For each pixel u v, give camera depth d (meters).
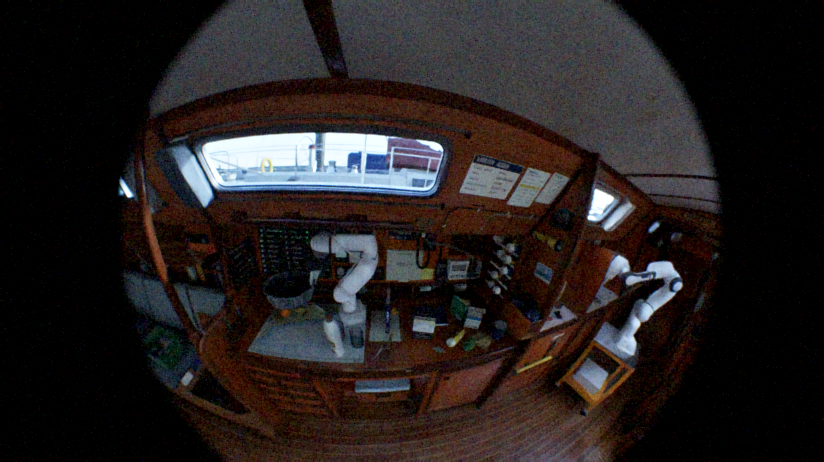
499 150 0.478
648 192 0.632
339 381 0.982
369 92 0.326
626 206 0.682
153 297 0.504
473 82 0.298
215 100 0.223
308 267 0.736
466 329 0.936
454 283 1.111
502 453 0.655
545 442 0.655
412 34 0.185
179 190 0.296
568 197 0.605
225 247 0.559
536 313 0.689
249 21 0.092
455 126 0.416
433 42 0.201
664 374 0.452
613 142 0.347
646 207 0.812
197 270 0.897
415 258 0.996
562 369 1.276
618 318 1.324
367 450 0.674
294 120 0.340
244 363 0.522
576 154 0.482
